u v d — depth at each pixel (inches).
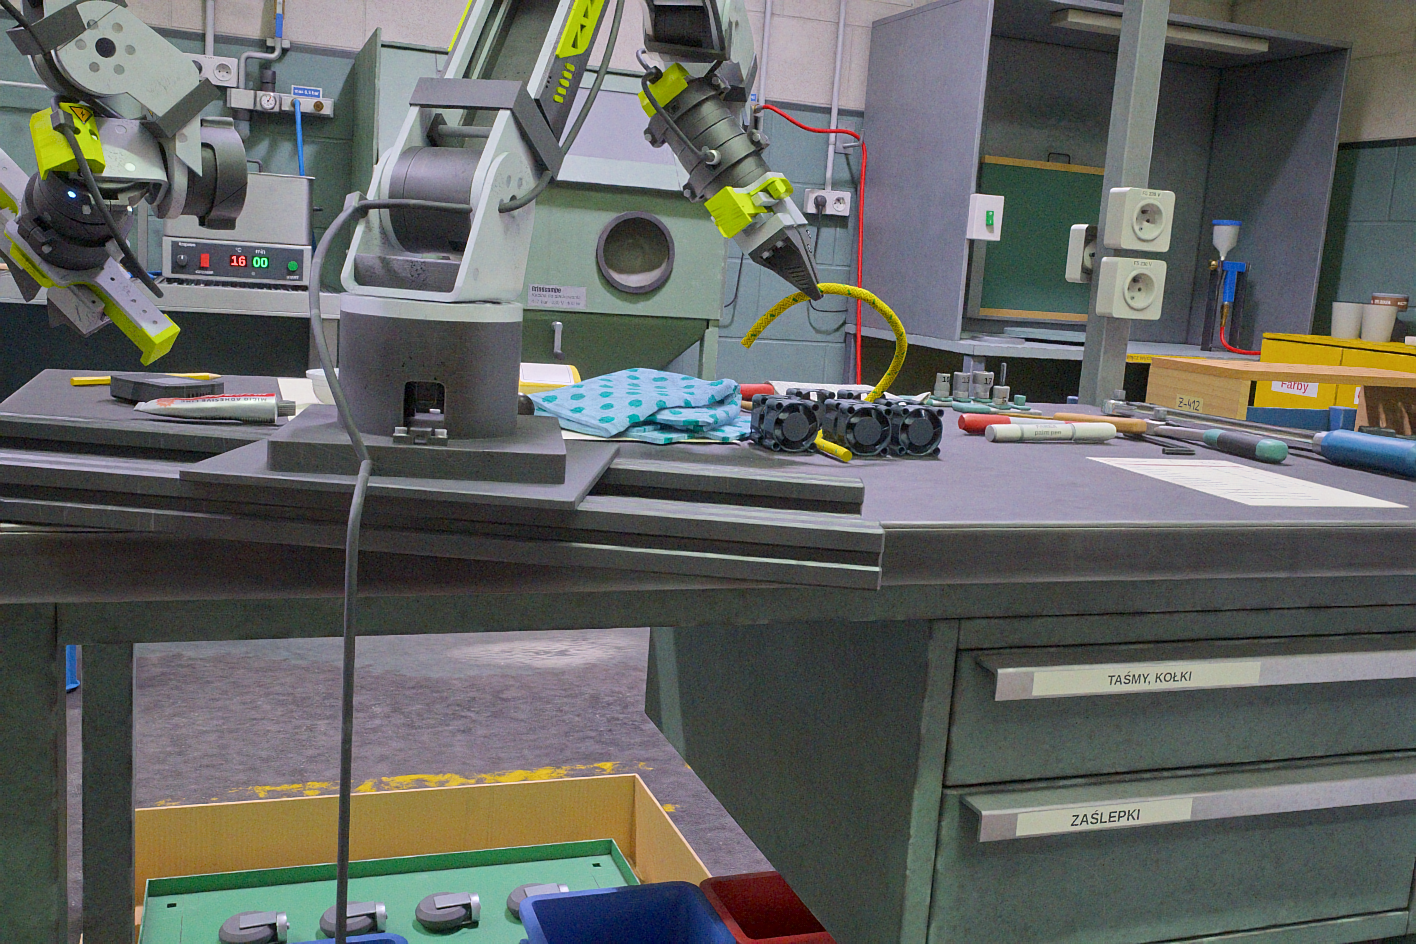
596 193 130.37
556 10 30.84
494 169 26.14
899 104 154.86
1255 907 40.07
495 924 72.99
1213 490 39.85
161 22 136.35
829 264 166.42
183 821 75.66
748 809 46.27
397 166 26.68
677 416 42.32
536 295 130.07
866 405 42.05
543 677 120.61
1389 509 38.82
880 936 36.83
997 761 35.87
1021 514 33.62
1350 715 40.03
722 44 39.50
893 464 40.67
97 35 30.76
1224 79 172.27
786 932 58.49
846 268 167.31
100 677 48.69
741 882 57.32
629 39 153.00
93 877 49.84
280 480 23.94
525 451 25.09
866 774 37.77
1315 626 38.93
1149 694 37.25
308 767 96.70
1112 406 59.80
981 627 34.94
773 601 32.62
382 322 25.33
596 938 55.36
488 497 23.81
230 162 33.38
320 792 92.56
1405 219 153.02
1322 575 36.20
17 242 33.91
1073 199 167.50
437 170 26.41
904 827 35.61
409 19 144.48
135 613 27.60
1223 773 38.59
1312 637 39.07
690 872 74.50
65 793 29.08
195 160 32.64
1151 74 63.55
